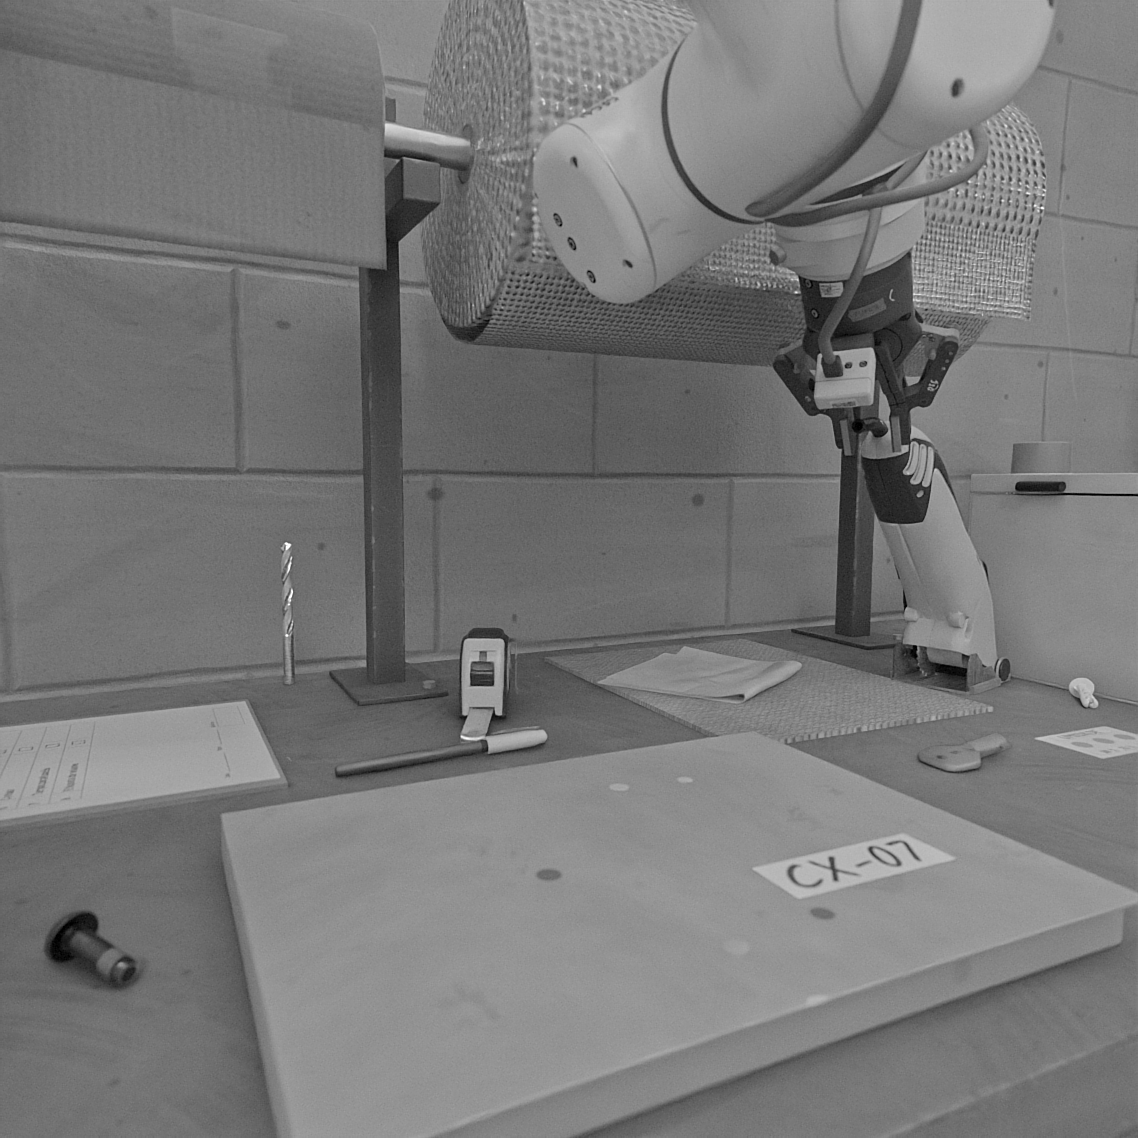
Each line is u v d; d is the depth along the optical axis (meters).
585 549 1.046
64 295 0.791
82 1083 0.284
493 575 0.996
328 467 0.904
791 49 0.341
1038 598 0.836
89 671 0.825
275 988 0.291
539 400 1.002
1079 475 0.796
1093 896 0.361
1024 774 0.579
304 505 0.897
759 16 0.340
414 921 0.334
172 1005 0.323
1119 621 0.770
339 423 0.905
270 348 0.870
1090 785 0.561
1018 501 0.851
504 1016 0.276
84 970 0.347
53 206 0.509
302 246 0.570
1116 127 1.395
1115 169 1.404
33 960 0.354
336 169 0.576
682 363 1.084
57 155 0.508
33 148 0.503
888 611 1.277
